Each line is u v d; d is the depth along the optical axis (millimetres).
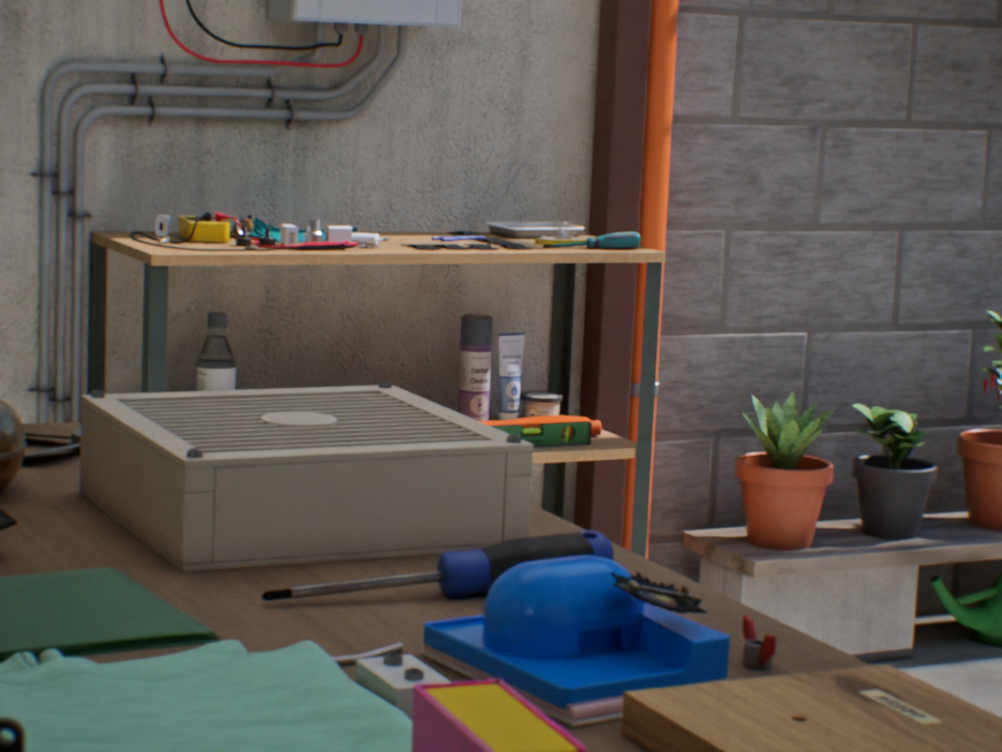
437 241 3755
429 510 1318
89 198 3666
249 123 3766
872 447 4448
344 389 1509
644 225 4051
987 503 4345
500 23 3940
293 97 3775
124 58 3654
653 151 4028
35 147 3613
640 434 3799
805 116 4252
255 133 3774
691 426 4251
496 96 3960
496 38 3942
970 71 4405
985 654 4308
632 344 4055
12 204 3612
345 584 1204
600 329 4023
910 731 959
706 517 4301
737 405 4289
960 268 4471
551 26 3985
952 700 1008
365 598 1217
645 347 3776
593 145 4026
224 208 3771
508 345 3952
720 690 1007
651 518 4246
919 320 4447
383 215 3901
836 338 4366
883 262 4388
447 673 1083
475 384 3886
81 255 3657
